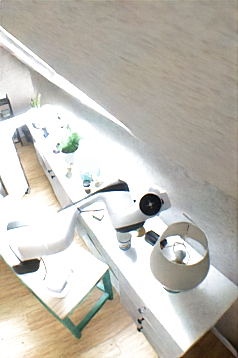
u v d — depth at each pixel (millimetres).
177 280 492
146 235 899
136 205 552
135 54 142
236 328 509
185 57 100
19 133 3687
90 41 184
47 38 300
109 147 1471
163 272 530
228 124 128
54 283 821
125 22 113
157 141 559
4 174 1942
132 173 1247
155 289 644
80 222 1436
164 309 546
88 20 145
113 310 957
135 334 769
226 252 607
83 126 1857
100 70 257
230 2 53
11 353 717
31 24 286
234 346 500
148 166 1067
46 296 798
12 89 3534
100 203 1244
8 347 754
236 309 526
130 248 887
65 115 2286
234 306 539
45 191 2311
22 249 531
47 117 1356
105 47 171
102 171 1548
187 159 473
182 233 692
